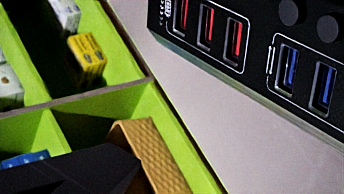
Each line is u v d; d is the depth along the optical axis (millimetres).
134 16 304
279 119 238
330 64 175
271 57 193
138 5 299
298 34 182
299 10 176
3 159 1852
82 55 2091
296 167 236
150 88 1936
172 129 1886
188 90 281
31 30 2422
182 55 238
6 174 127
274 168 246
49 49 2394
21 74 1903
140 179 2070
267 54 195
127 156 138
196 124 282
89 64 2076
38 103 1845
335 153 218
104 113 1947
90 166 133
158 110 1926
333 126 179
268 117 242
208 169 1869
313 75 181
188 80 279
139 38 305
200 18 218
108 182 128
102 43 2118
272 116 240
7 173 127
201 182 1823
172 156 1913
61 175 128
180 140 1864
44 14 2440
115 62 2075
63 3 2190
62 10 2172
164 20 235
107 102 1901
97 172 131
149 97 1952
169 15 232
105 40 2097
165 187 1830
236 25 208
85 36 2142
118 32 2087
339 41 171
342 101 175
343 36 169
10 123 1713
